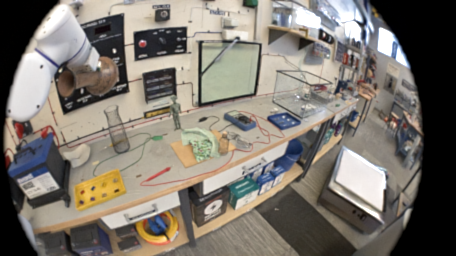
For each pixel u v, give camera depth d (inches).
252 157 29.10
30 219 11.44
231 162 26.62
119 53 22.93
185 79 33.41
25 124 15.30
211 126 34.69
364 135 101.71
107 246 31.46
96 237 28.94
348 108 58.87
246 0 27.51
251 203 50.38
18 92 3.51
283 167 59.62
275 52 41.68
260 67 41.80
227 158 27.28
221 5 26.87
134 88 28.56
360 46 55.87
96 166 23.69
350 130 105.88
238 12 29.36
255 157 30.32
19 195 12.63
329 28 47.75
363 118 112.25
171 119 36.51
